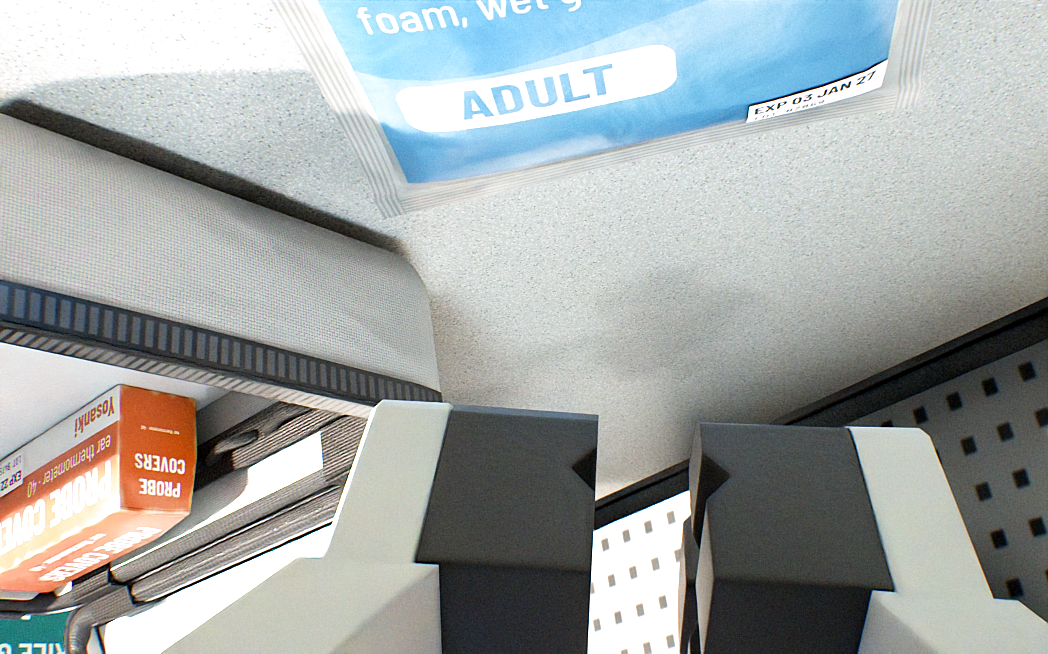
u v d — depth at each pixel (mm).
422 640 60
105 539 397
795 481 67
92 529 384
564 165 310
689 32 248
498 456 68
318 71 257
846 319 475
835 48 267
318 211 334
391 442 69
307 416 369
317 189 323
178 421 399
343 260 323
